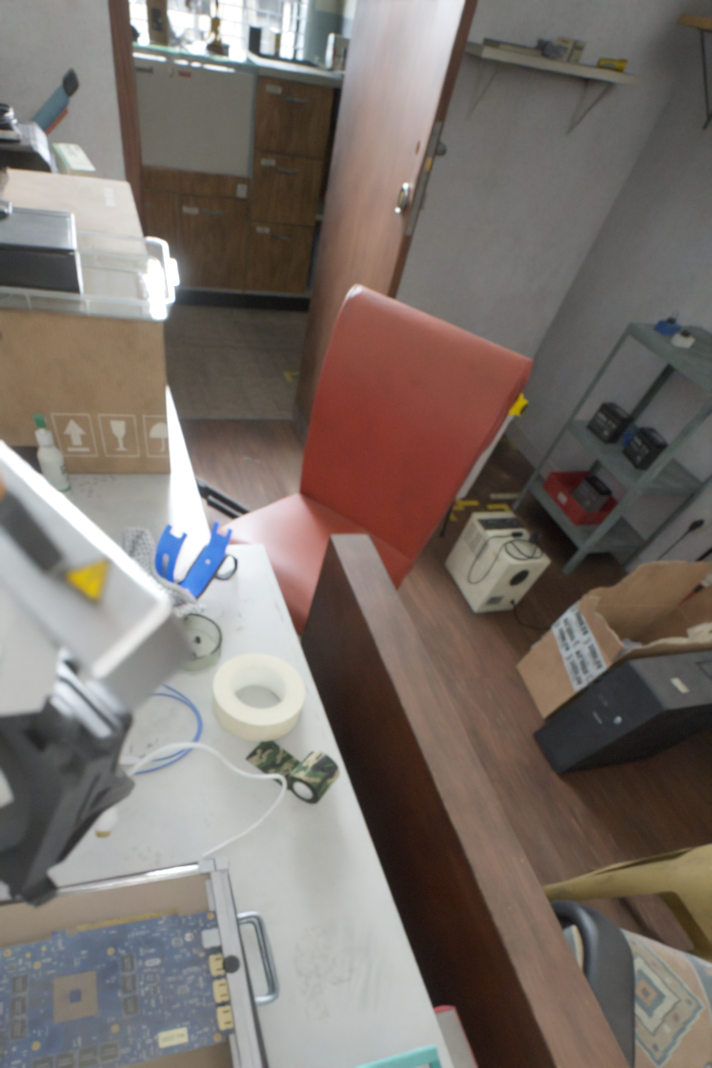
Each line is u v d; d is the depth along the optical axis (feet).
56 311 2.108
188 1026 1.052
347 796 1.816
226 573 2.366
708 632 4.776
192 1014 1.065
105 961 1.099
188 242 9.286
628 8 5.068
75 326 2.162
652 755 5.120
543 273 7.030
